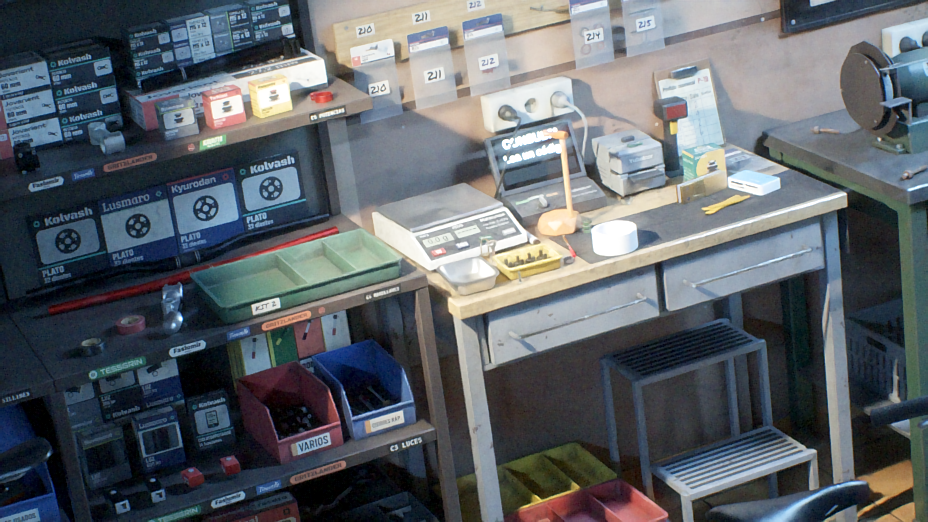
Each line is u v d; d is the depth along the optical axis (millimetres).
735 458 4913
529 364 5067
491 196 4888
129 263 4470
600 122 4956
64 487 4373
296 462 4315
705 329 5102
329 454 4330
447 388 4988
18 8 4285
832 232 4681
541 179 4792
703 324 5133
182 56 4368
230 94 4208
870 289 5449
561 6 4800
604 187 4887
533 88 4804
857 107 4833
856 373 5198
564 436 5171
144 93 4313
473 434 4444
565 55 4864
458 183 4841
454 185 4786
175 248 4557
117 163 4106
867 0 5161
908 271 4699
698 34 5002
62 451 4041
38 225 4411
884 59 4720
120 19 4383
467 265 4447
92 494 4297
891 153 4847
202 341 4097
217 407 4400
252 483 4247
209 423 4405
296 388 4540
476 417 4420
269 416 4296
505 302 4334
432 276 4472
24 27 4301
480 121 4819
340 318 4631
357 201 4744
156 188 4499
